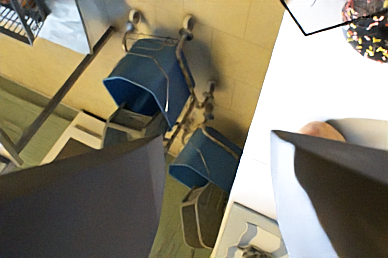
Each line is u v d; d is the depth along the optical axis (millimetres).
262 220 933
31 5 1869
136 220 67
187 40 1873
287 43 465
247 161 753
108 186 56
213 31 1871
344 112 516
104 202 55
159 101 1810
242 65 1972
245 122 2383
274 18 1638
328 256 51
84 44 2072
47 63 3004
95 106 3241
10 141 1789
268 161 715
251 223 985
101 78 2791
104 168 55
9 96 3475
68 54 2730
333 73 469
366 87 463
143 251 71
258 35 1757
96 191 53
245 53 1891
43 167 53
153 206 76
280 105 566
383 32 366
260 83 2020
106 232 56
